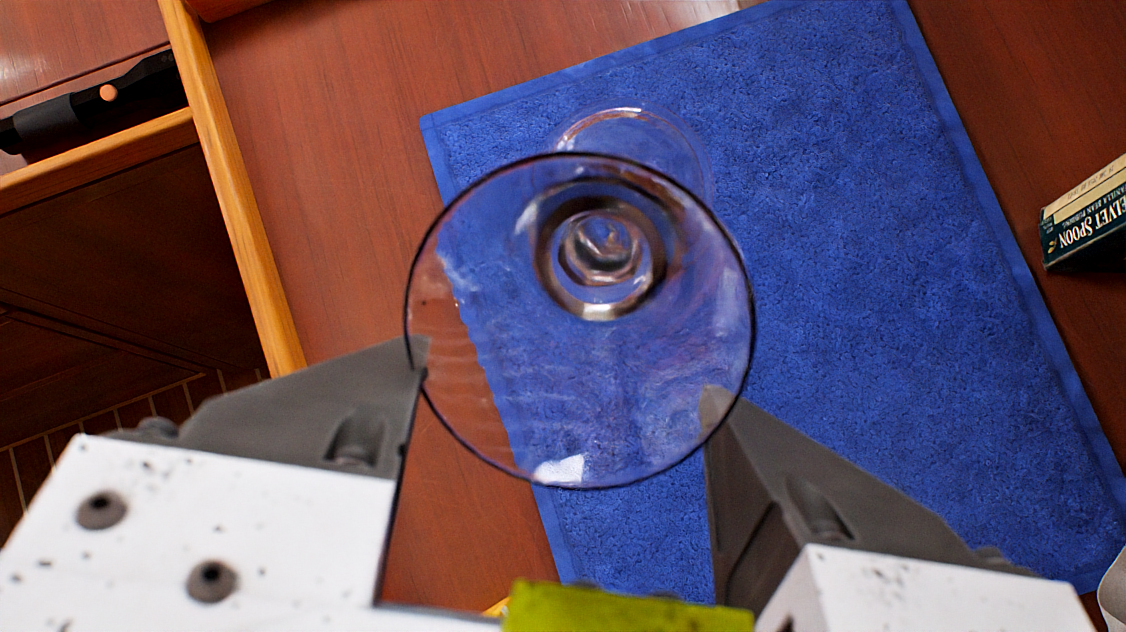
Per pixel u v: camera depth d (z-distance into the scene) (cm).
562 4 48.1
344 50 48.4
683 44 46.7
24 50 67.9
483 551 42.7
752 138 45.4
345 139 47.4
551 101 46.6
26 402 106.1
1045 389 42.0
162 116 62.3
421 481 43.6
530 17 48.1
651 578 41.5
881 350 42.9
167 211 73.4
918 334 42.9
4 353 89.6
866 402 42.5
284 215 46.8
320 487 11.5
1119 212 37.0
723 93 46.0
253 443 12.3
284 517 11.0
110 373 107.0
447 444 43.8
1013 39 46.0
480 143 46.4
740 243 44.4
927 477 41.6
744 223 44.6
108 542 10.3
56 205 66.3
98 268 78.9
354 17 48.8
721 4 47.5
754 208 44.7
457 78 47.7
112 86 62.8
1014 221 44.1
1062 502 41.0
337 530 11.1
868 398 42.5
